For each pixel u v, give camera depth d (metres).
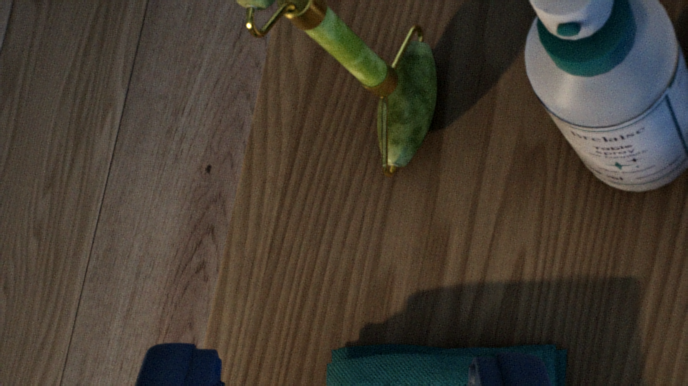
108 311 1.366
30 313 1.406
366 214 0.446
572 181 0.418
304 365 0.445
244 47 1.358
